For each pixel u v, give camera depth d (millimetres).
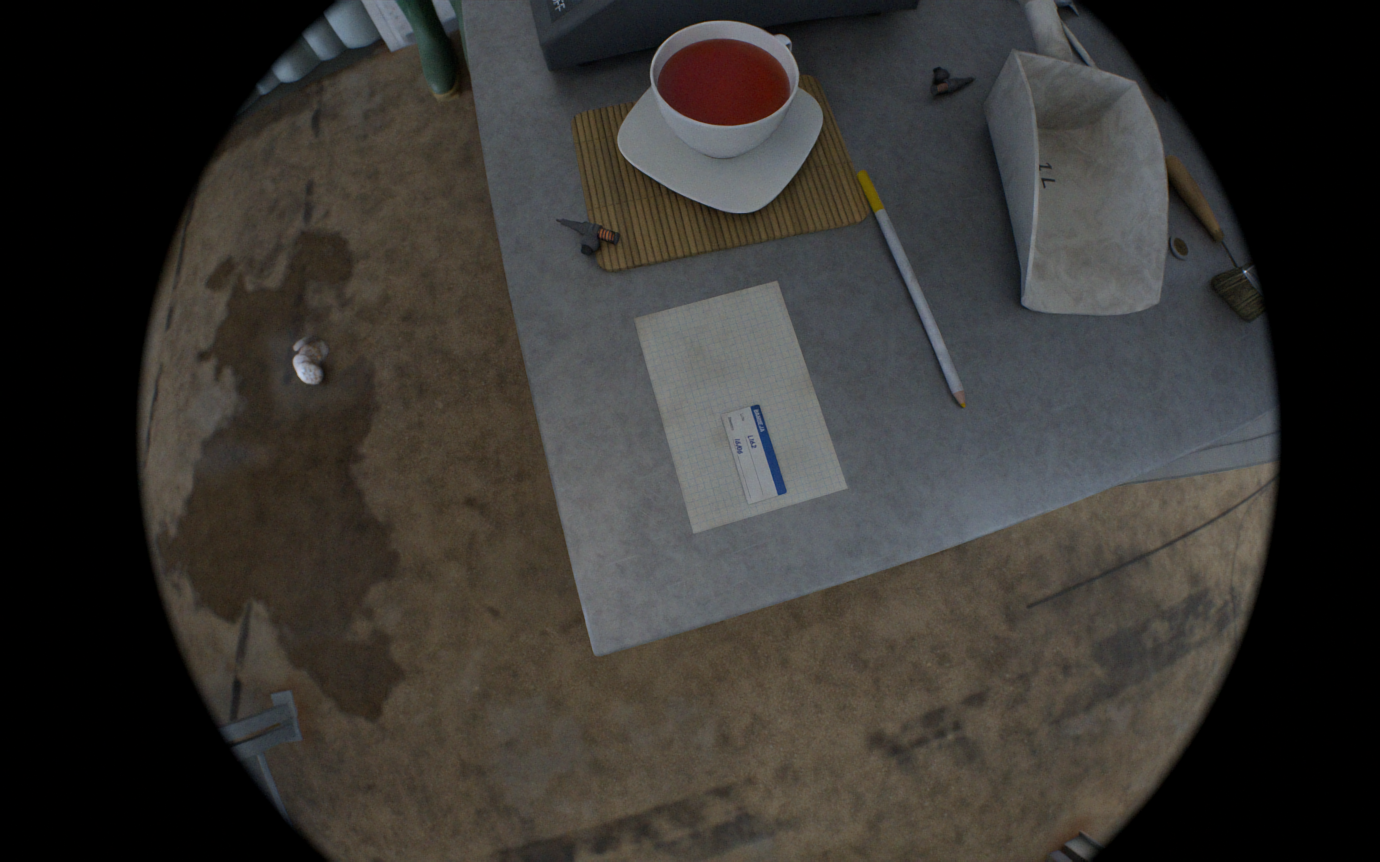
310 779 1043
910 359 356
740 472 337
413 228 1310
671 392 347
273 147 1368
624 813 1057
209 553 1138
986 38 417
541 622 1132
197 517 1154
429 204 1324
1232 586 1162
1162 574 1169
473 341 1252
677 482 337
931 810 1064
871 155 387
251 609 1117
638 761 1080
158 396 1213
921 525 334
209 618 1106
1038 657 1131
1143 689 1114
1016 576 1166
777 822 1058
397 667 1105
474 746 1077
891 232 362
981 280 368
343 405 1217
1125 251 361
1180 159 401
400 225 1311
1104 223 373
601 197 371
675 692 1109
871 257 370
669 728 1095
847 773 1080
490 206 1324
